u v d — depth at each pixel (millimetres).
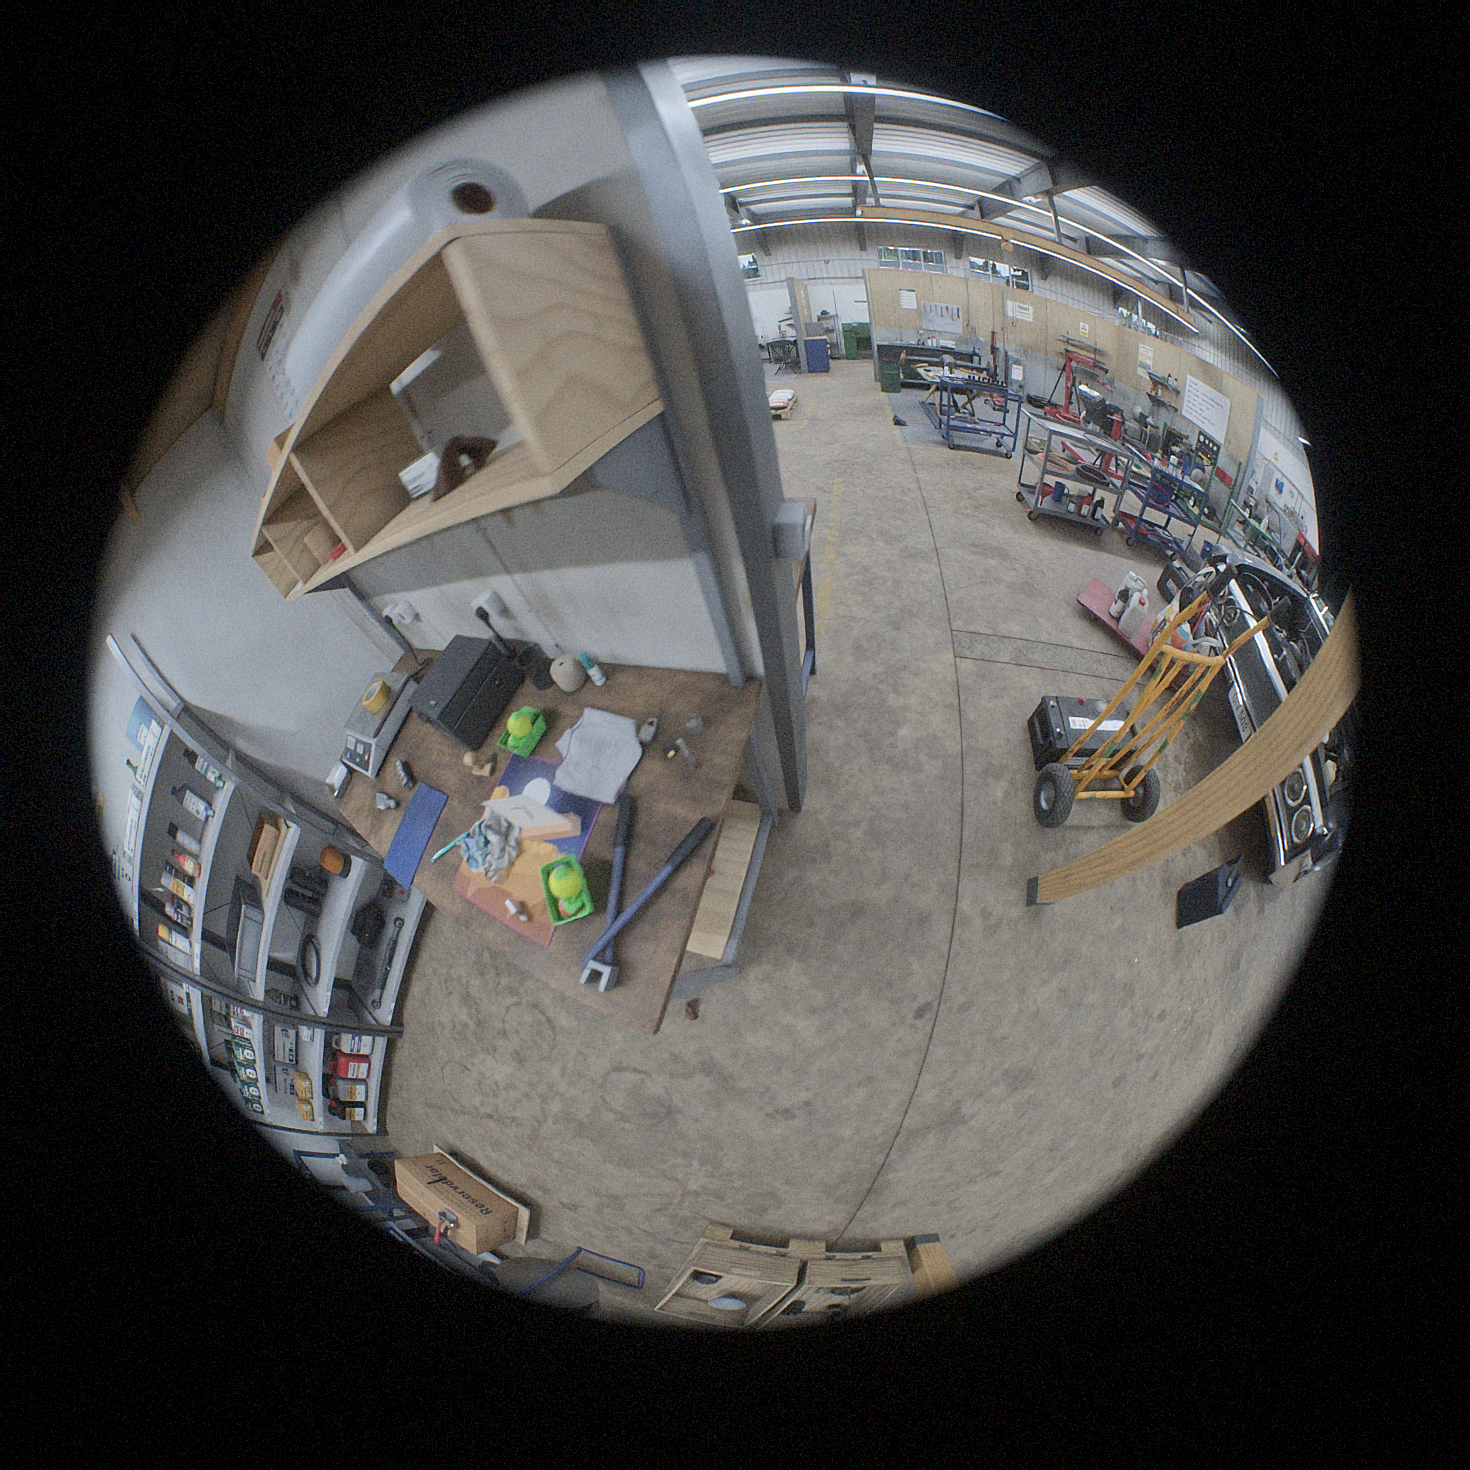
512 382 191
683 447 443
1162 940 664
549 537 669
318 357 148
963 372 3775
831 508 2848
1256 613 565
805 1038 998
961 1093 690
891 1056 878
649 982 513
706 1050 1026
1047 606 1852
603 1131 808
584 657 845
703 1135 789
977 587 2053
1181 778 1013
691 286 274
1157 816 496
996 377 4469
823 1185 555
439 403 433
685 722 804
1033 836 1205
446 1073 931
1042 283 3691
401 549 800
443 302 181
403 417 405
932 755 1537
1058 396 4262
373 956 1215
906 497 2796
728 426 426
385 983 1120
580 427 268
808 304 7053
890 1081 814
